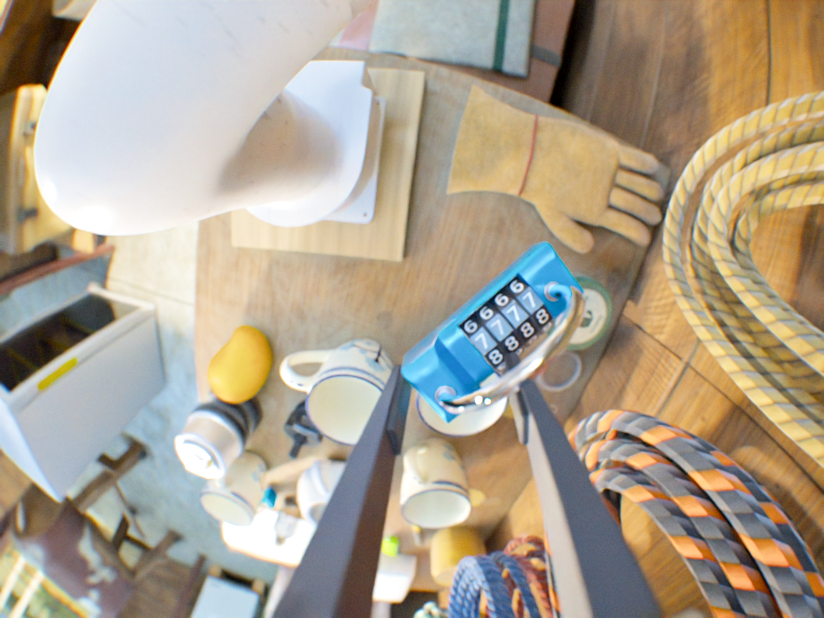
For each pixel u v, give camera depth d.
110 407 0.929
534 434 0.073
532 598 0.174
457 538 0.510
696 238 0.138
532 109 0.307
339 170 0.243
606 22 0.507
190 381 1.354
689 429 0.243
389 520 0.531
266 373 0.378
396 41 0.553
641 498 0.117
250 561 2.001
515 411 0.091
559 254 0.365
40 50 0.464
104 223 0.073
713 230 0.117
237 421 0.376
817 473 0.100
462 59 0.571
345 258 0.363
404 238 0.344
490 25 0.542
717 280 0.124
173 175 0.078
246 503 0.380
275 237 0.335
